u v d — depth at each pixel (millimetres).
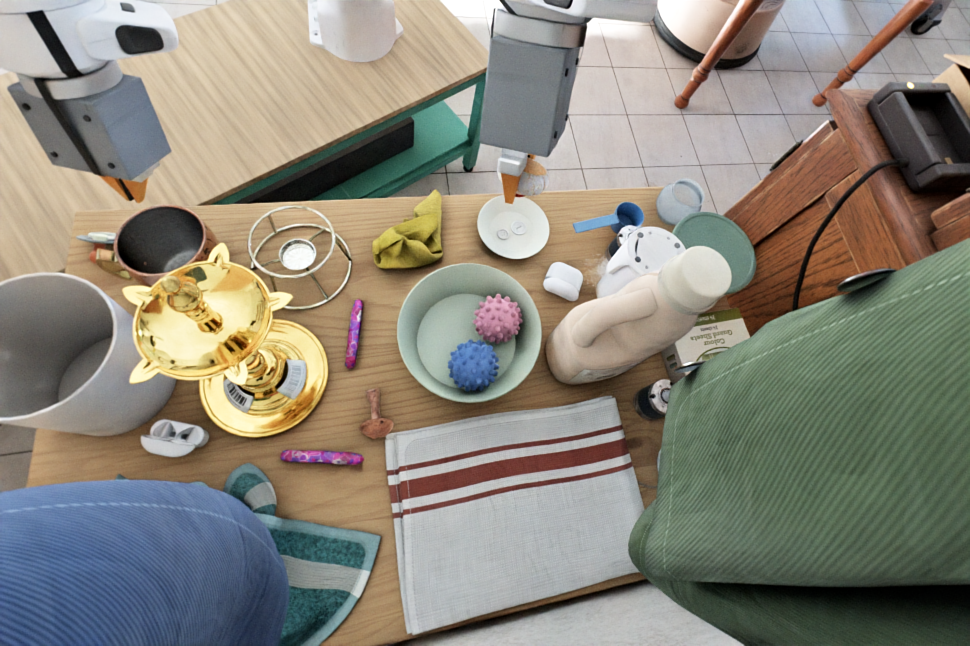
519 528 609
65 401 434
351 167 1225
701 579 214
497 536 601
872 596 166
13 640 88
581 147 1641
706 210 1641
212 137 937
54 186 845
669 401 281
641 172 1650
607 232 812
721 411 221
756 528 187
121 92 466
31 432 1049
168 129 926
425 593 563
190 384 606
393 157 1311
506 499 619
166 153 527
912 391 139
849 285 178
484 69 1141
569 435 665
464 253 747
